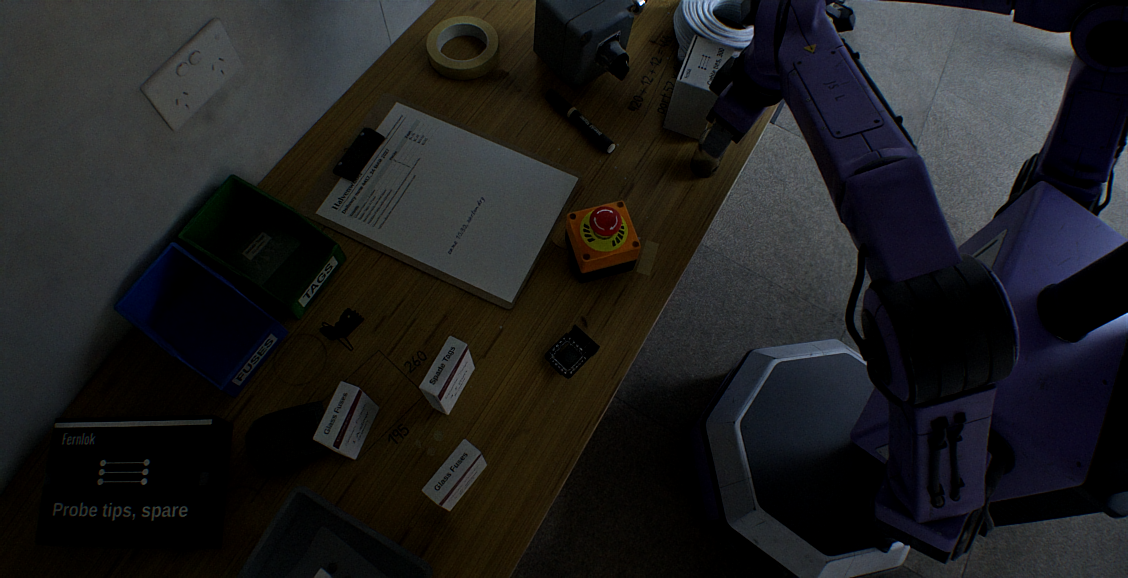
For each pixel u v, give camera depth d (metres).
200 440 0.644
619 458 1.445
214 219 0.753
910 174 0.429
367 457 0.696
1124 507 0.620
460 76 0.912
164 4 0.570
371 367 0.738
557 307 0.780
